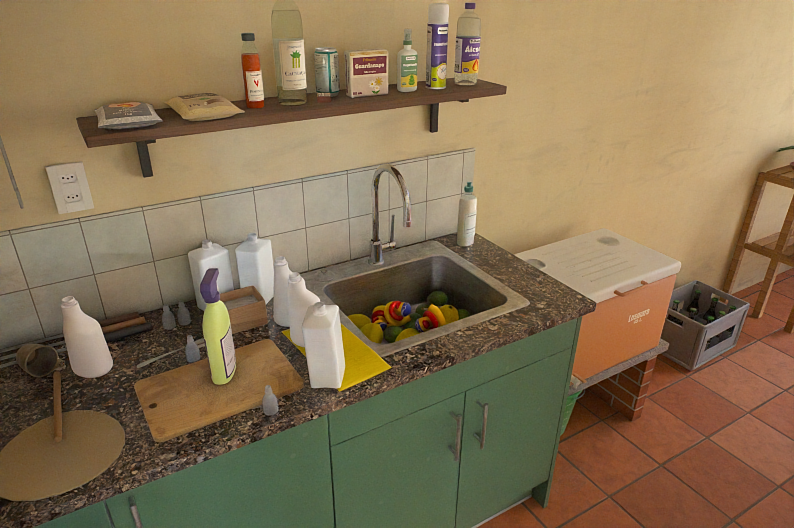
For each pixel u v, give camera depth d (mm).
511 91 2008
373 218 1829
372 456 1519
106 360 1375
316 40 1583
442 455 1678
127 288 1581
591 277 2059
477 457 1777
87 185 1424
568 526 2078
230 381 1348
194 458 1172
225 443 1198
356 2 1597
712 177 2896
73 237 1457
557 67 2072
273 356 1434
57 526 1119
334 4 1568
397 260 1926
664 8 2230
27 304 1465
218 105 1333
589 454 2385
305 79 1469
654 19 2227
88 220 1459
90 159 1415
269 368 1392
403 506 1681
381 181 1868
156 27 1372
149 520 1227
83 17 1291
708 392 2733
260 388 1326
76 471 1120
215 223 1635
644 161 2557
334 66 1541
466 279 1884
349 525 1587
